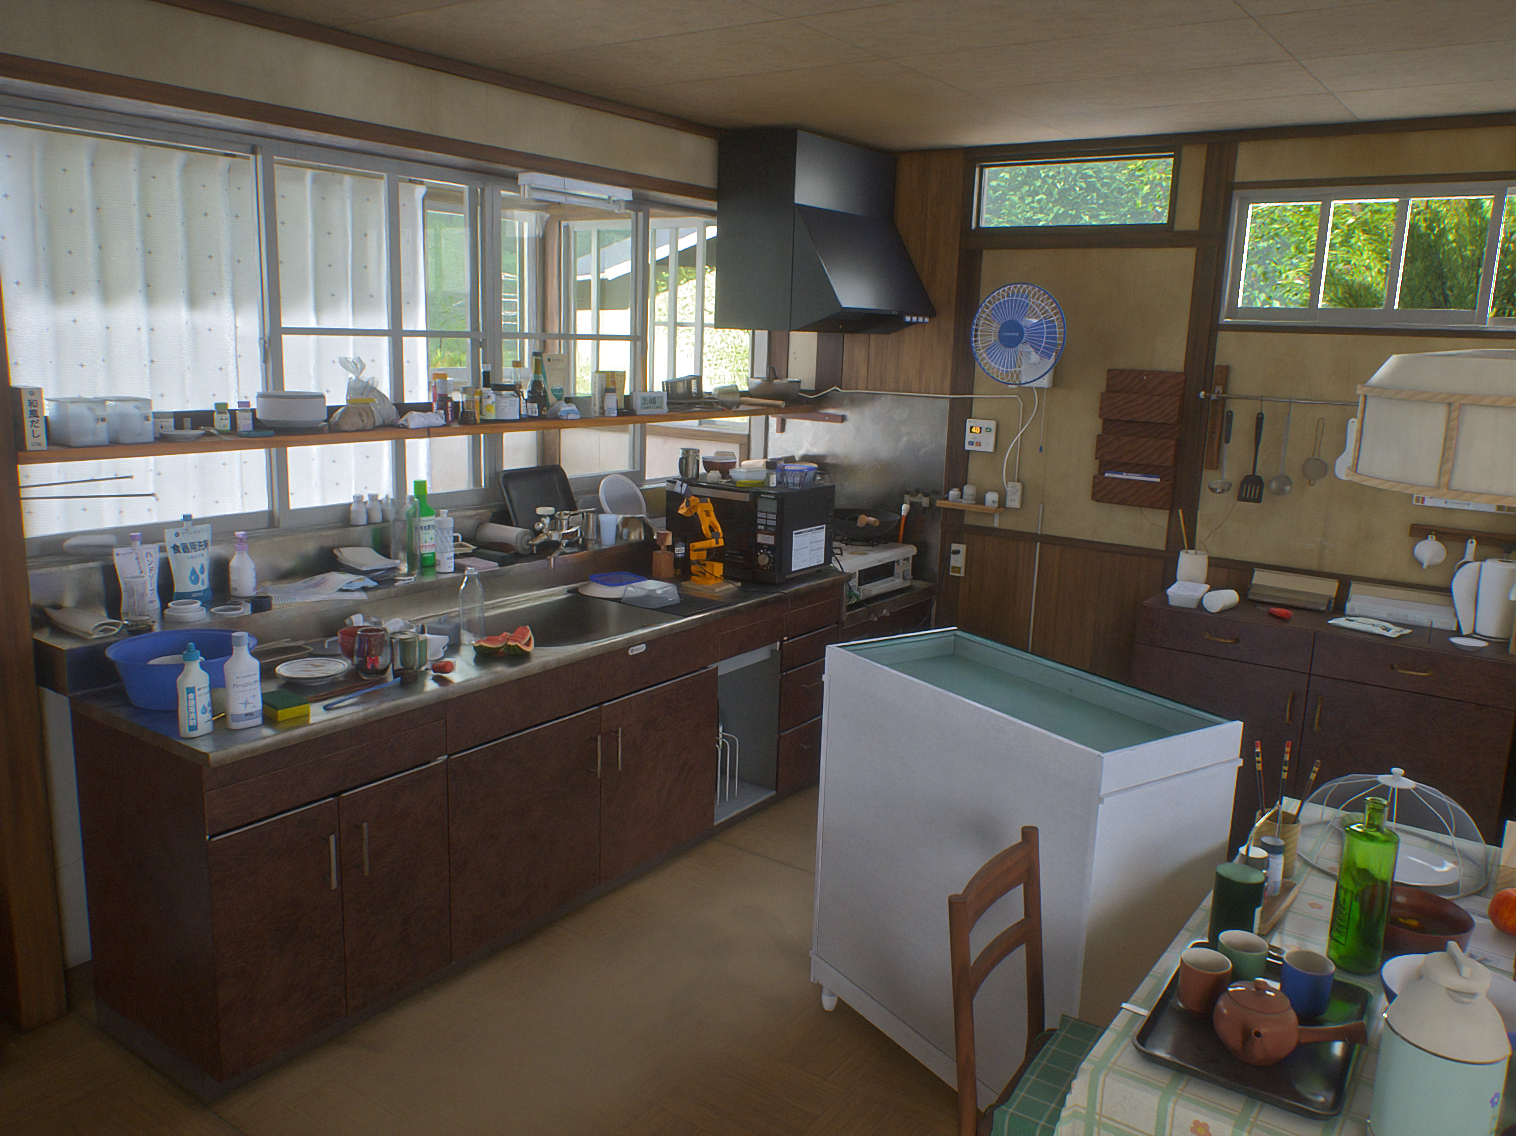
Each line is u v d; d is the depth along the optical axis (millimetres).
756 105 3976
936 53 3153
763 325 4501
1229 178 4160
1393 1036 1451
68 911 3115
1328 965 1787
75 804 3090
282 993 2658
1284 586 4202
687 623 3638
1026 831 2172
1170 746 2293
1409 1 2535
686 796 3818
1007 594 4888
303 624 3211
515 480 4187
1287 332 4124
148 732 2529
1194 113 3848
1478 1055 1390
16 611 2699
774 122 4290
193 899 2521
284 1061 2769
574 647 3295
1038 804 2341
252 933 2572
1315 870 2291
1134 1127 1608
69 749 3057
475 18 2956
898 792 2710
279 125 3057
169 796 2517
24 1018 2845
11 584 2682
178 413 3161
